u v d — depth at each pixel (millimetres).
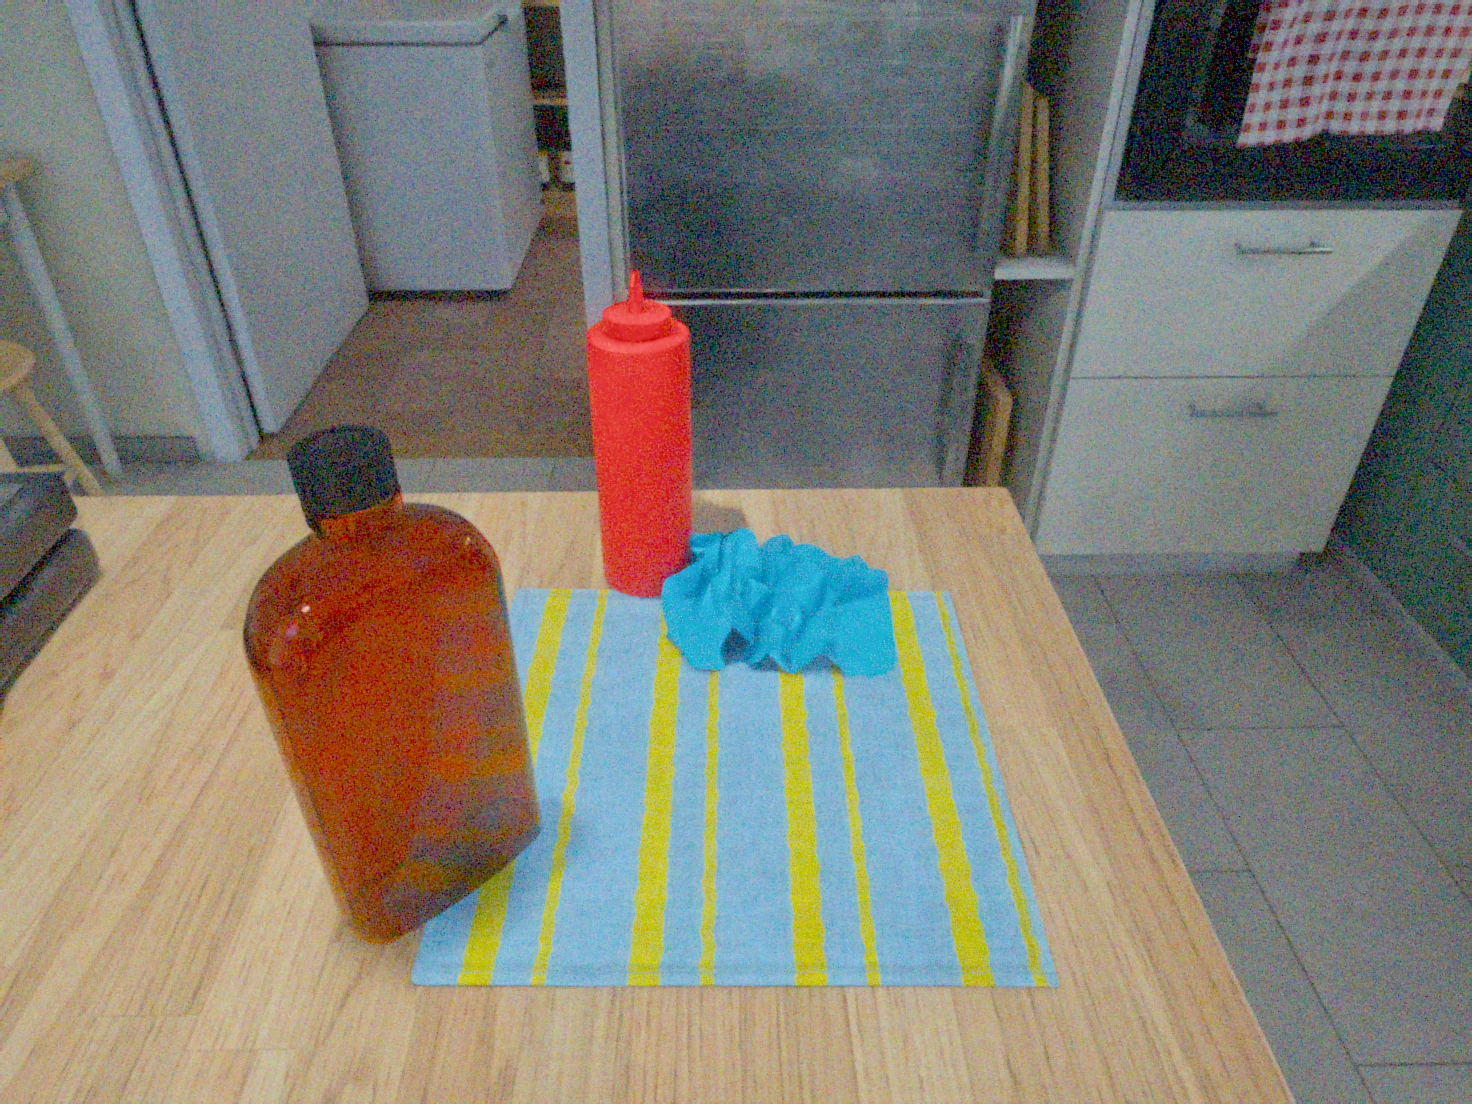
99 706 532
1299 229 1683
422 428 2699
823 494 709
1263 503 1996
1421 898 1508
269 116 2629
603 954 414
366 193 3226
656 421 545
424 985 403
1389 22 1428
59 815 473
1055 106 1823
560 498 703
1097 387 1840
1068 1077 375
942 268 1622
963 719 526
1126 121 1596
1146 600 2099
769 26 1416
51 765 498
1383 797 1668
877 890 440
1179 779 1698
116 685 546
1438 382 1819
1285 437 1911
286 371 2716
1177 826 1617
